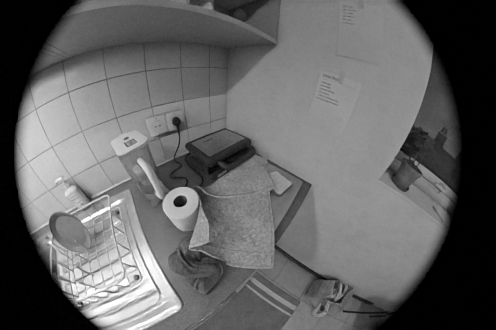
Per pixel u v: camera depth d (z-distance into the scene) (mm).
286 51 367
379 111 235
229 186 479
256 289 669
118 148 245
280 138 558
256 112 595
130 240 259
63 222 123
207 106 629
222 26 243
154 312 115
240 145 548
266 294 628
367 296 312
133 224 300
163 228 318
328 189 465
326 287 490
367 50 182
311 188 529
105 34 119
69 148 212
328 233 525
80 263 113
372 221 327
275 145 593
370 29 138
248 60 495
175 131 559
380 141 259
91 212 273
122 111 341
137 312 98
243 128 704
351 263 434
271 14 301
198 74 502
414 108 138
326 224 521
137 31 176
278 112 512
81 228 166
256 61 471
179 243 290
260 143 658
